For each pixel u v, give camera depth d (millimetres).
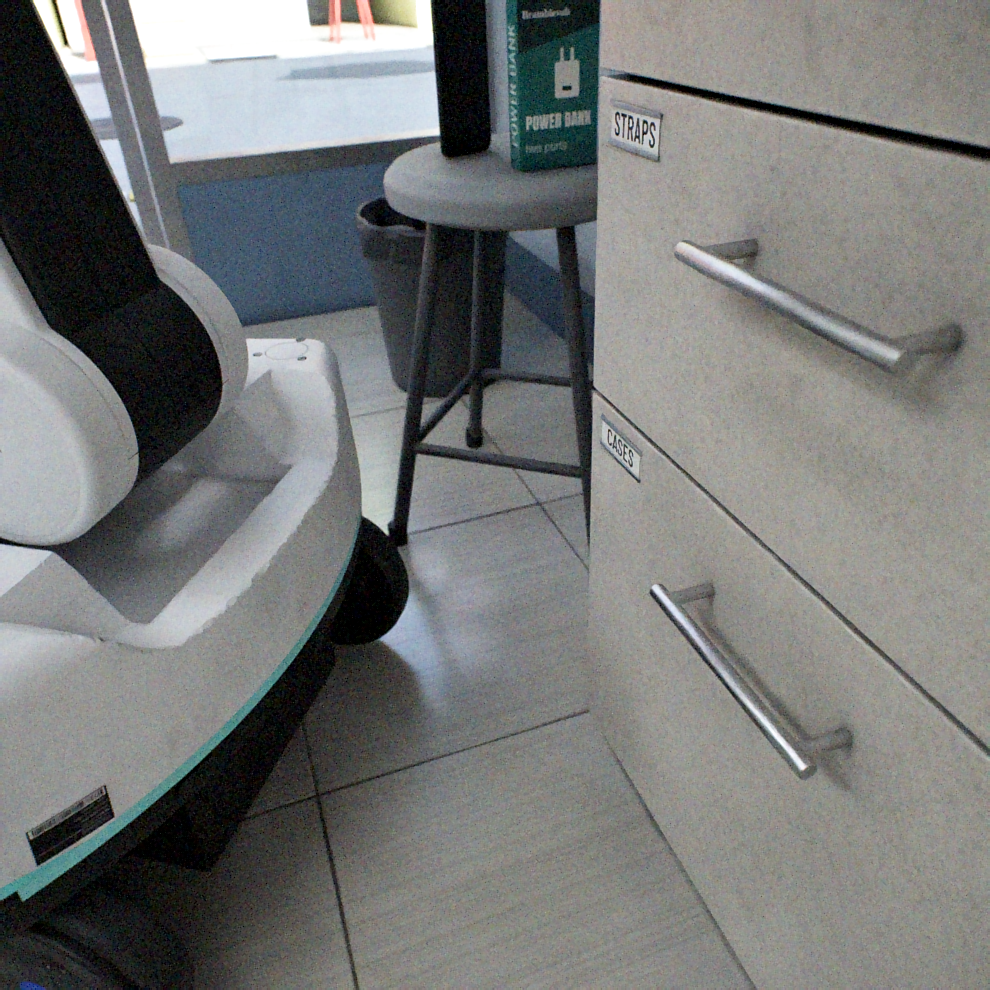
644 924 719
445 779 853
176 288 627
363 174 1866
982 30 279
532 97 876
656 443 563
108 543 702
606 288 584
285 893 757
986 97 283
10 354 504
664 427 547
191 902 755
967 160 295
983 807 354
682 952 698
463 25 931
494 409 1539
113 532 715
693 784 627
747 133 403
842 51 337
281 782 859
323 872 772
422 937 718
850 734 429
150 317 594
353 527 804
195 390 623
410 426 1109
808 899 505
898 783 402
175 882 772
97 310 561
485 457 1091
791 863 515
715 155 431
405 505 1165
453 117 966
